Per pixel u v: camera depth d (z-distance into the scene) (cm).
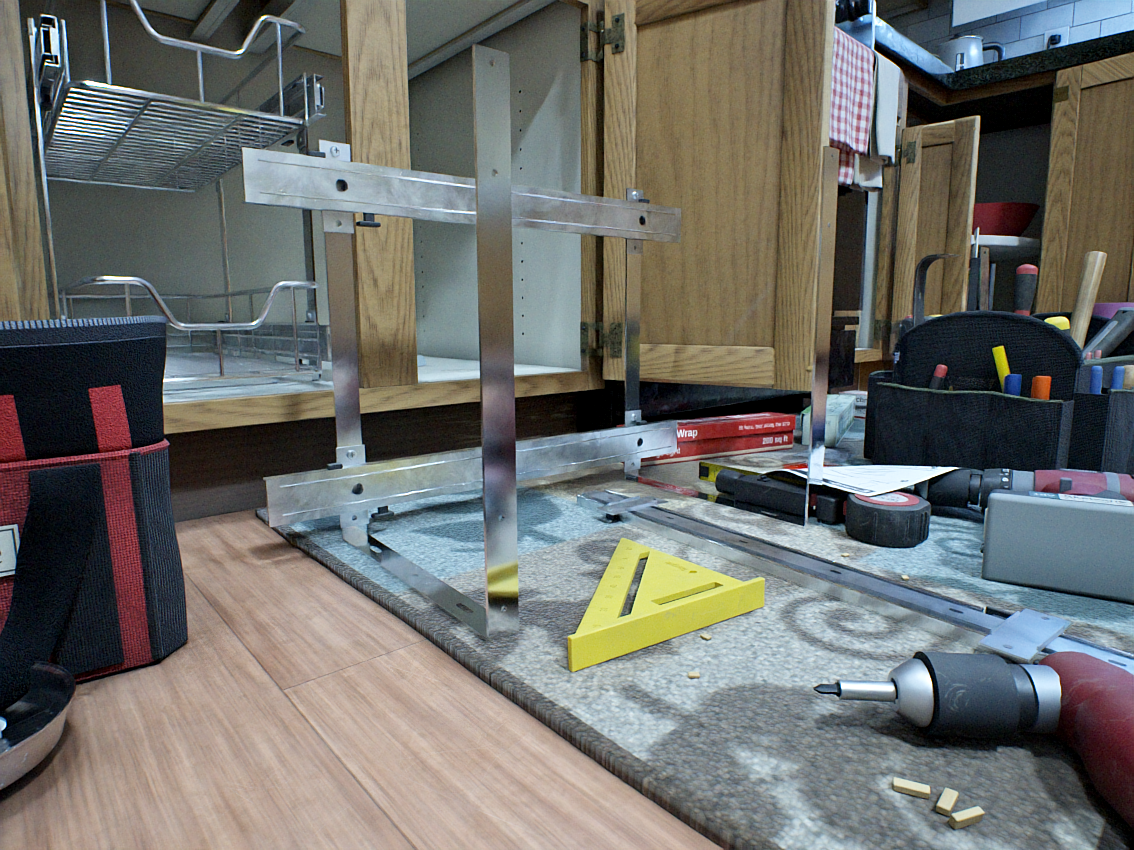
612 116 98.9
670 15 92.1
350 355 65.5
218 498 78.6
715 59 89.9
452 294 137.2
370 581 56.8
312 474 63.1
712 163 92.2
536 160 113.2
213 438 77.5
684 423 103.8
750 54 87.3
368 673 43.6
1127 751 27.7
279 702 40.3
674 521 69.1
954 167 160.0
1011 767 32.6
